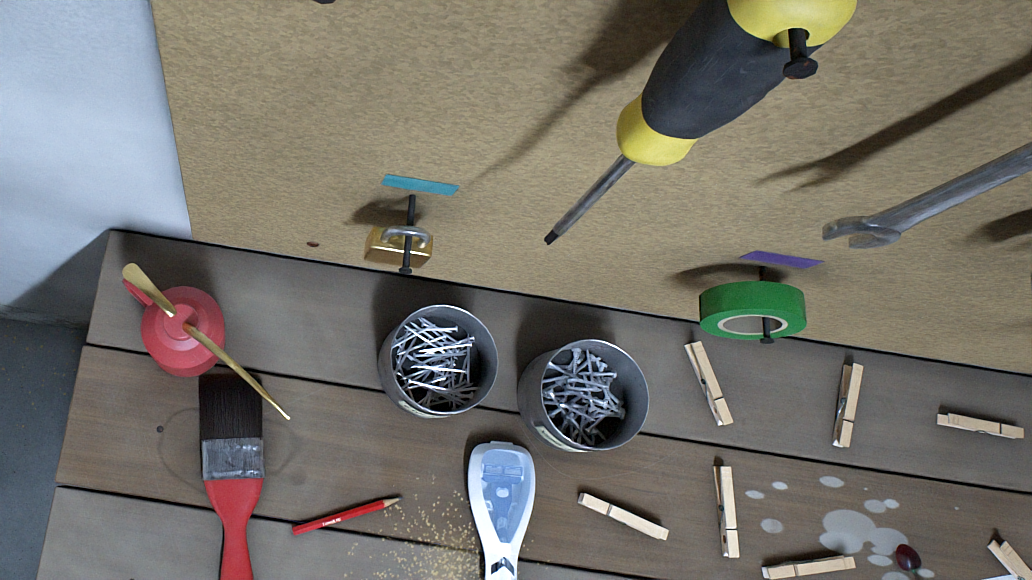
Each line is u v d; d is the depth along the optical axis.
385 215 0.592
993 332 0.635
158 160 0.668
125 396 0.842
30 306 1.510
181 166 0.560
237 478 0.810
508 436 0.846
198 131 0.497
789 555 0.828
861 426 0.862
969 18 0.289
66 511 0.814
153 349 0.774
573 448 0.798
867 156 0.398
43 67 0.535
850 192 0.439
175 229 0.859
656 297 0.687
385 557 0.814
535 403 0.806
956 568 0.831
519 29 0.340
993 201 0.422
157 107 0.568
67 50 0.506
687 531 0.830
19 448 1.656
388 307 0.874
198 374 0.842
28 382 1.687
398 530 0.820
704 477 0.844
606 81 0.369
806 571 0.812
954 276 0.533
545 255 0.624
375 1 0.337
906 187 0.423
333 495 0.826
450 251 0.652
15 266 1.176
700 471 0.845
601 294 0.704
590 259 0.617
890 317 0.640
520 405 0.848
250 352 0.858
